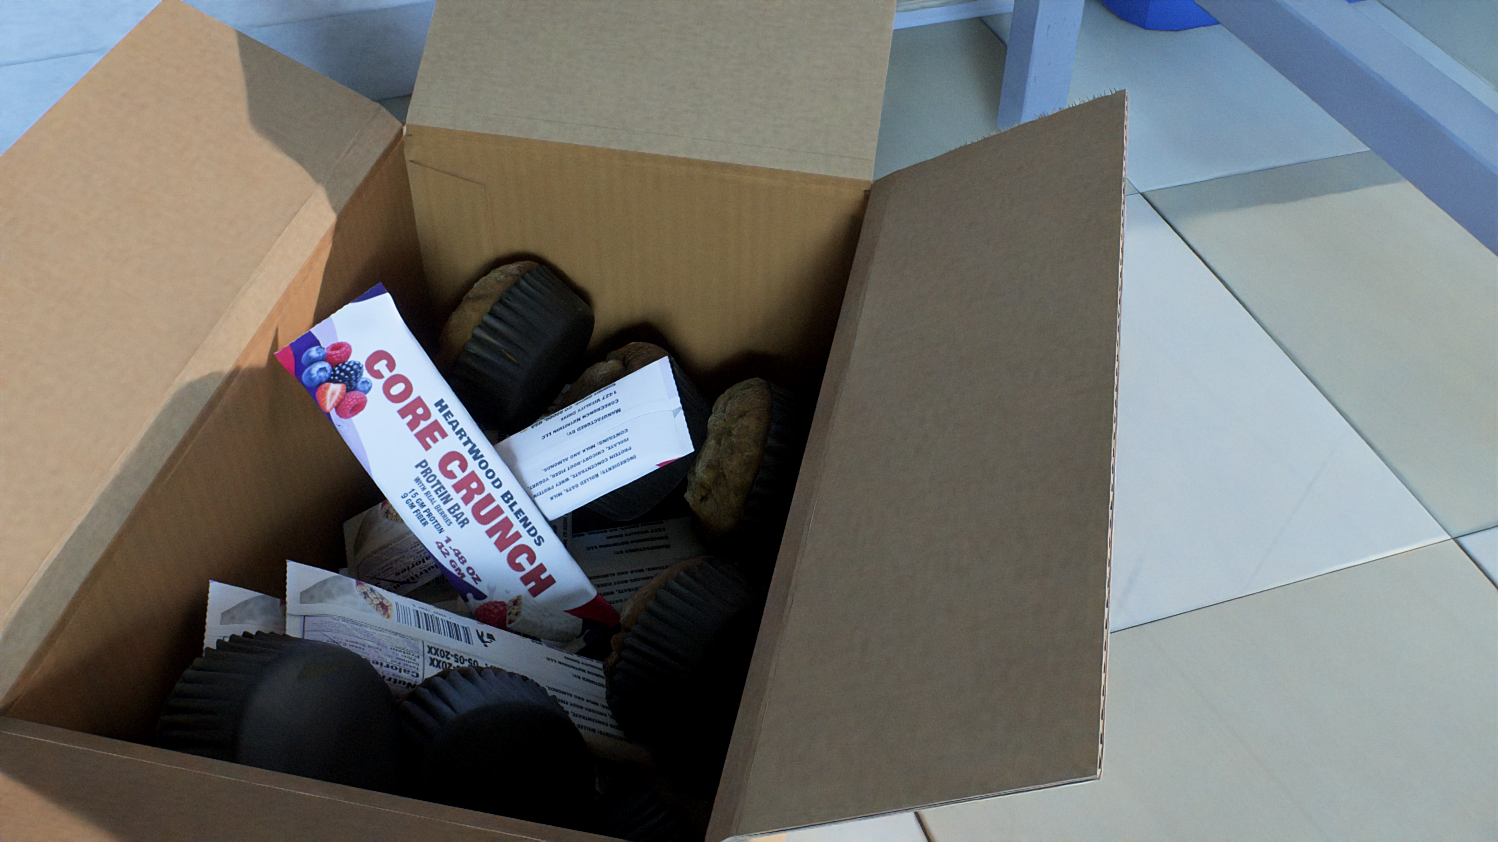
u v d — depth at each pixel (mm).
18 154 491
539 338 582
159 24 558
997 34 1065
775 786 356
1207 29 1076
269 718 407
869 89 575
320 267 538
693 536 603
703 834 504
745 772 365
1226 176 938
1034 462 395
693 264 612
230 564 503
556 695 517
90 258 479
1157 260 870
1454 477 741
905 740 346
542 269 607
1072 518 372
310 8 842
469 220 616
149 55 546
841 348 488
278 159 545
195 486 472
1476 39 1074
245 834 343
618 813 512
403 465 520
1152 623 670
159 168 516
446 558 529
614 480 537
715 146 577
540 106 588
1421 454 753
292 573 485
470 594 532
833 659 379
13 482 420
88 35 811
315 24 937
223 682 411
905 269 501
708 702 504
